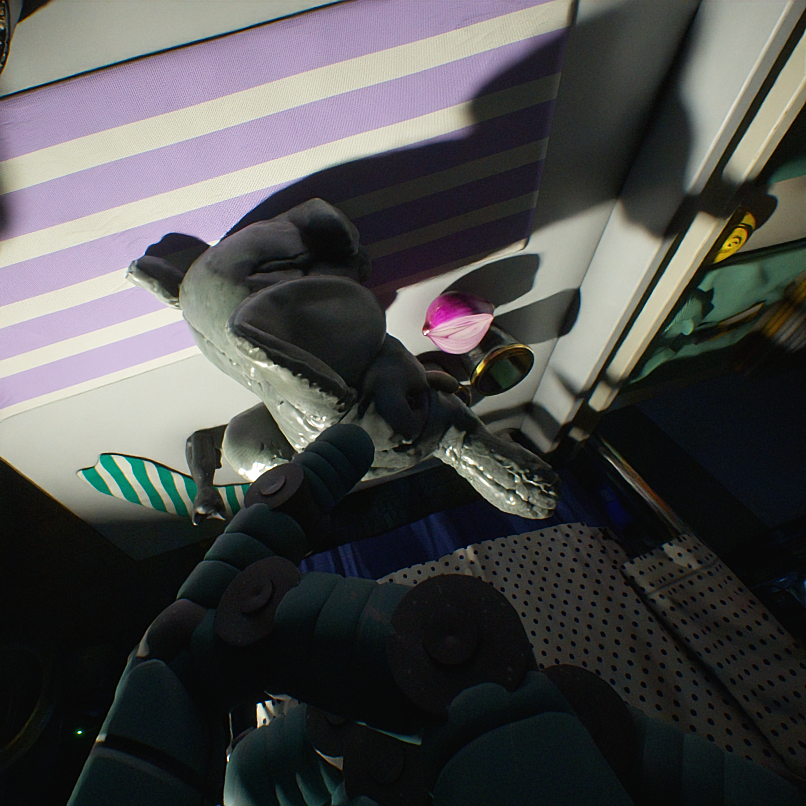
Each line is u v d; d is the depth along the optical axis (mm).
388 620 55
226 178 315
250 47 264
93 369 401
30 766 2605
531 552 427
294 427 259
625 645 362
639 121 384
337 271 312
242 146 303
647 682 343
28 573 2258
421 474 2784
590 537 428
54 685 2066
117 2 236
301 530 88
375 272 415
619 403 800
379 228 382
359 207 362
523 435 747
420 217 386
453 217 396
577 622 381
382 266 413
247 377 284
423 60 296
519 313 528
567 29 309
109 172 290
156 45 253
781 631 350
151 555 694
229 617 67
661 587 386
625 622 372
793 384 2529
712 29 321
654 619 372
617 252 457
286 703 349
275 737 83
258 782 78
